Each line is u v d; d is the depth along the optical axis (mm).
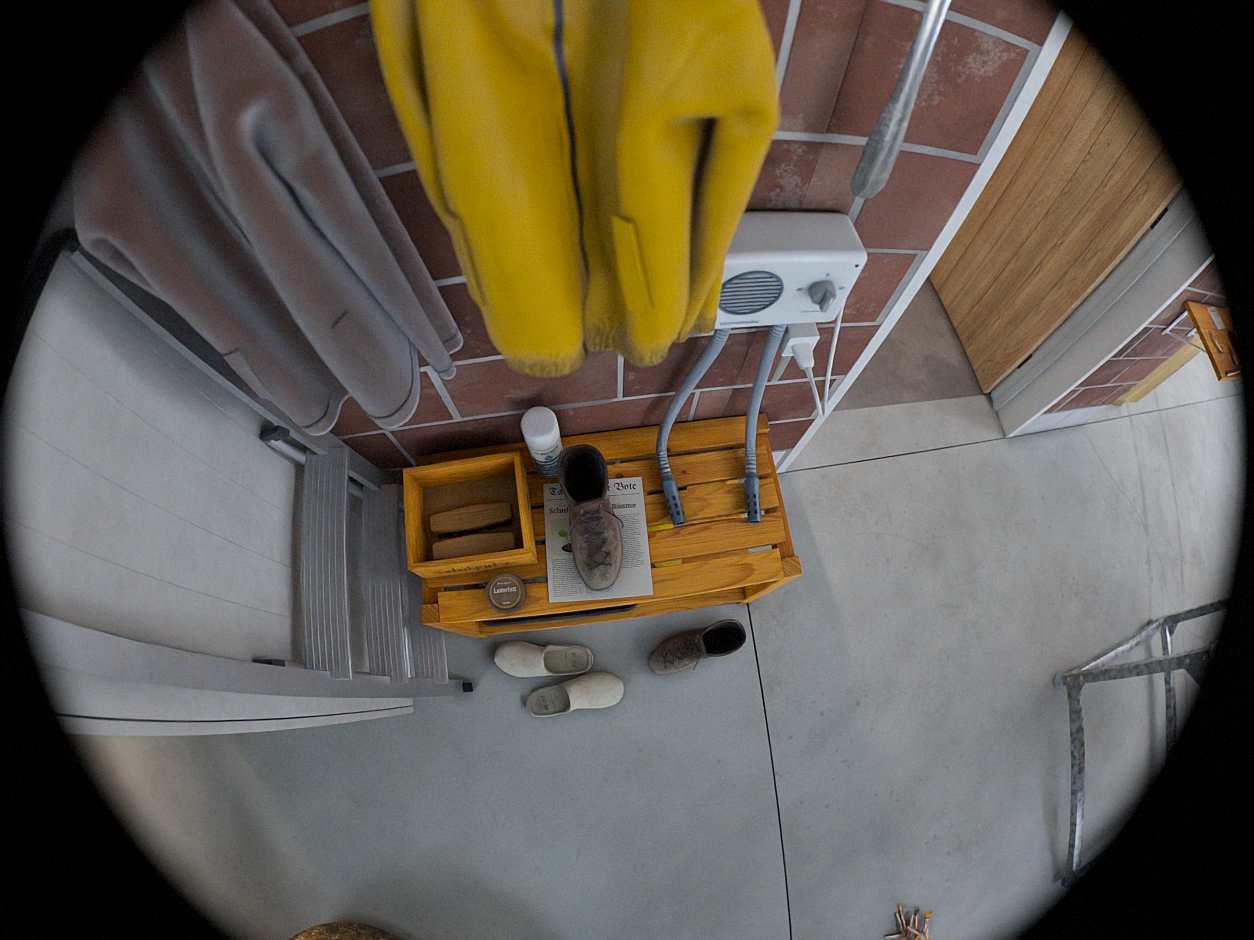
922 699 1381
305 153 303
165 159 293
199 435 614
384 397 600
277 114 263
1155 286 882
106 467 412
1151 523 1572
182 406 575
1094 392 1402
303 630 785
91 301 378
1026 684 1373
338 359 503
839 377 1097
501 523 1083
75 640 292
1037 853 1119
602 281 473
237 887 1058
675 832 1255
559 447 1046
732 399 1129
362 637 1089
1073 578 1502
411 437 1080
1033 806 1199
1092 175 963
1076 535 1563
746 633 1469
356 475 1027
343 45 337
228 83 217
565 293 428
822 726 1365
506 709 1382
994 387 1725
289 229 342
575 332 467
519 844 1232
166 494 525
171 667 425
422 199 540
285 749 1287
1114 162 860
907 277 784
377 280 484
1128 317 1016
